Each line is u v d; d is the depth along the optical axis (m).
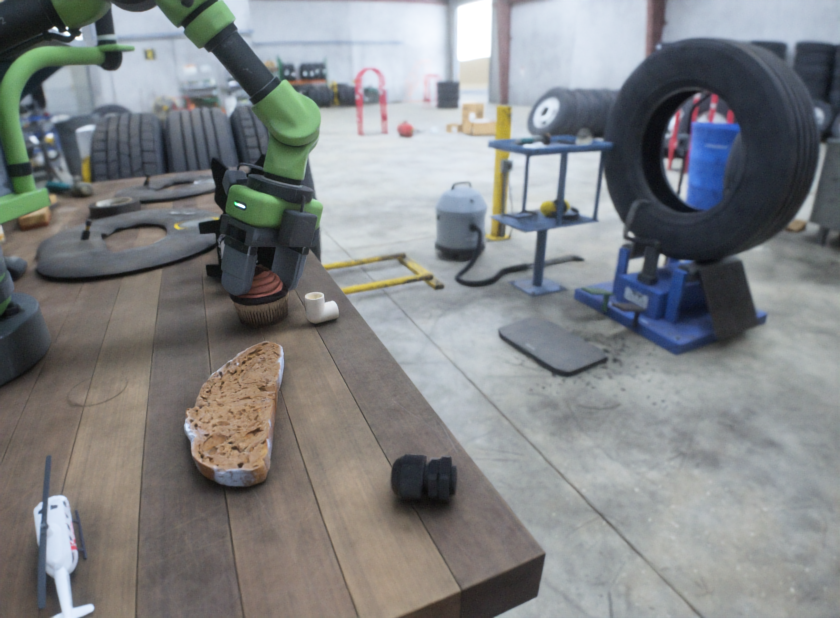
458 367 2.022
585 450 1.551
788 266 3.050
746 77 1.725
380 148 8.688
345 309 0.577
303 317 0.559
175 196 1.148
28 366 0.451
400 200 4.866
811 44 10.286
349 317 0.557
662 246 2.270
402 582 0.257
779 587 1.052
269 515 0.300
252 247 0.492
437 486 0.297
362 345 0.497
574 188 5.288
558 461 1.509
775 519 1.245
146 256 0.727
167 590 0.249
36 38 0.388
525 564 0.268
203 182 1.278
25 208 0.552
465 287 2.797
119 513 0.297
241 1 17.876
